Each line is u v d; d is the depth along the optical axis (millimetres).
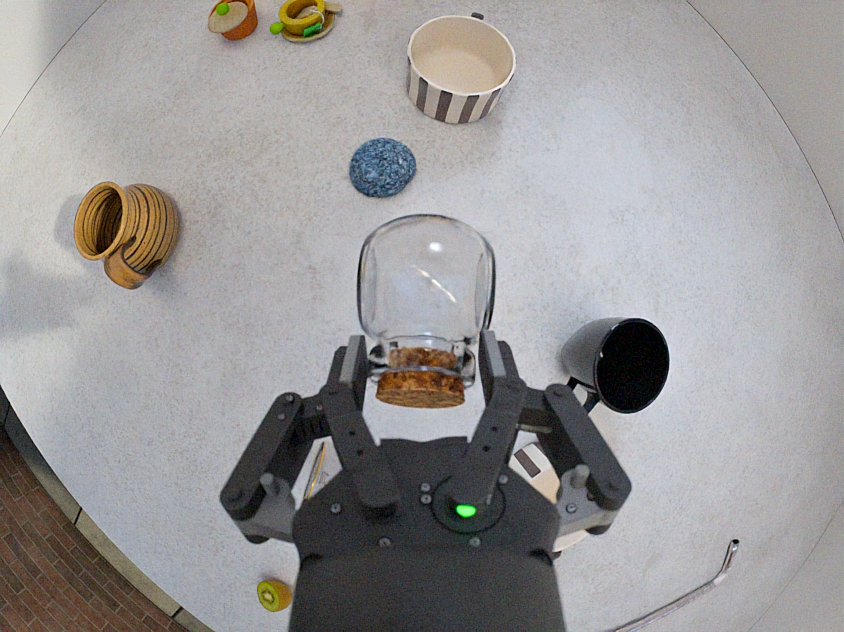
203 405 391
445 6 377
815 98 315
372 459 125
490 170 394
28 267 360
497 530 107
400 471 128
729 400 433
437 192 393
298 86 375
